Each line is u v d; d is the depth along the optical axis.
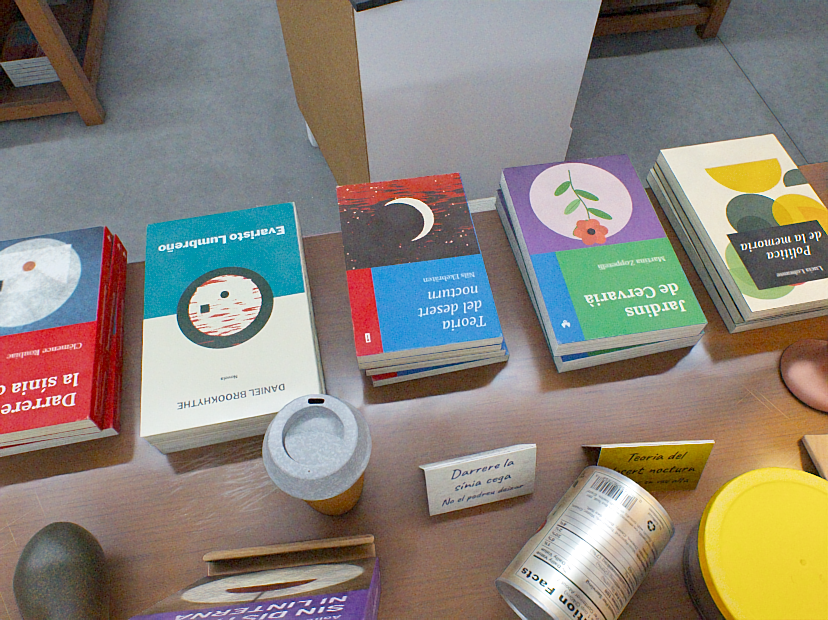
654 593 0.488
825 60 2.202
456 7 1.084
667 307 0.571
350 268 0.592
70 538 0.454
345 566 0.455
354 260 0.596
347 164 1.496
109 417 0.553
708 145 0.679
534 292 0.607
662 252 0.604
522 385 0.584
